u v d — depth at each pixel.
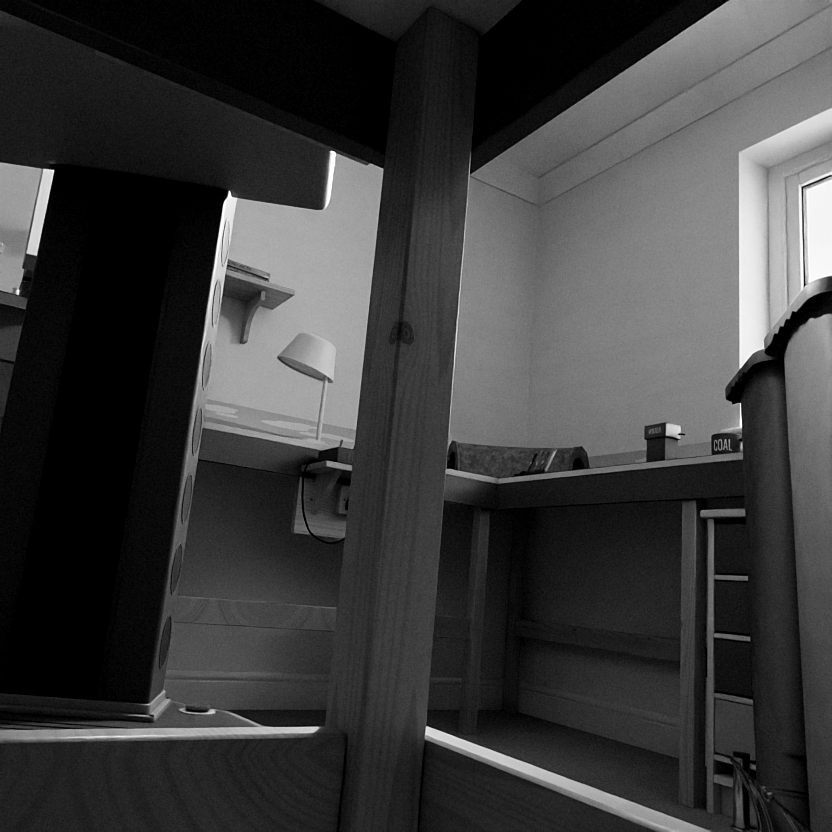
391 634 0.427
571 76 0.435
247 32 0.483
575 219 3.363
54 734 0.350
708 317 2.654
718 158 2.748
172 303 1.041
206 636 2.519
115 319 1.026
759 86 2.651
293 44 0.500
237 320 2.727
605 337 3.066
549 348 3.348
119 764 0.356
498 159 3.389
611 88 2.862
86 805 0.346
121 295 1.034
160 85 0.857
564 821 0.335
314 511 2.257
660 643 2.475
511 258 3.468
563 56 0.445
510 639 3.076
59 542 0.960
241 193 1.085
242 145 0.962
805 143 2.591
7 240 2.362
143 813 0.359
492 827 0.372
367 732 0.411
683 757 1.862
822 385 0.966
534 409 3.357
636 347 2.913
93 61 0.827
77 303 1.023
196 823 0.370
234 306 2.728
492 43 0.517
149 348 1.024
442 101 0.500
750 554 1.298
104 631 0.947
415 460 0.451
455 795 0.400
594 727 2.722
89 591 0.953
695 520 1.961
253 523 2.656
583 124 3.092
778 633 1.152
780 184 2.698
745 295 2.580
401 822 0.415
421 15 0.515
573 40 0.440
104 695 0.933
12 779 0.333
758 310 2.608
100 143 0.989
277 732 0.402
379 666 0.421
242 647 2.577
